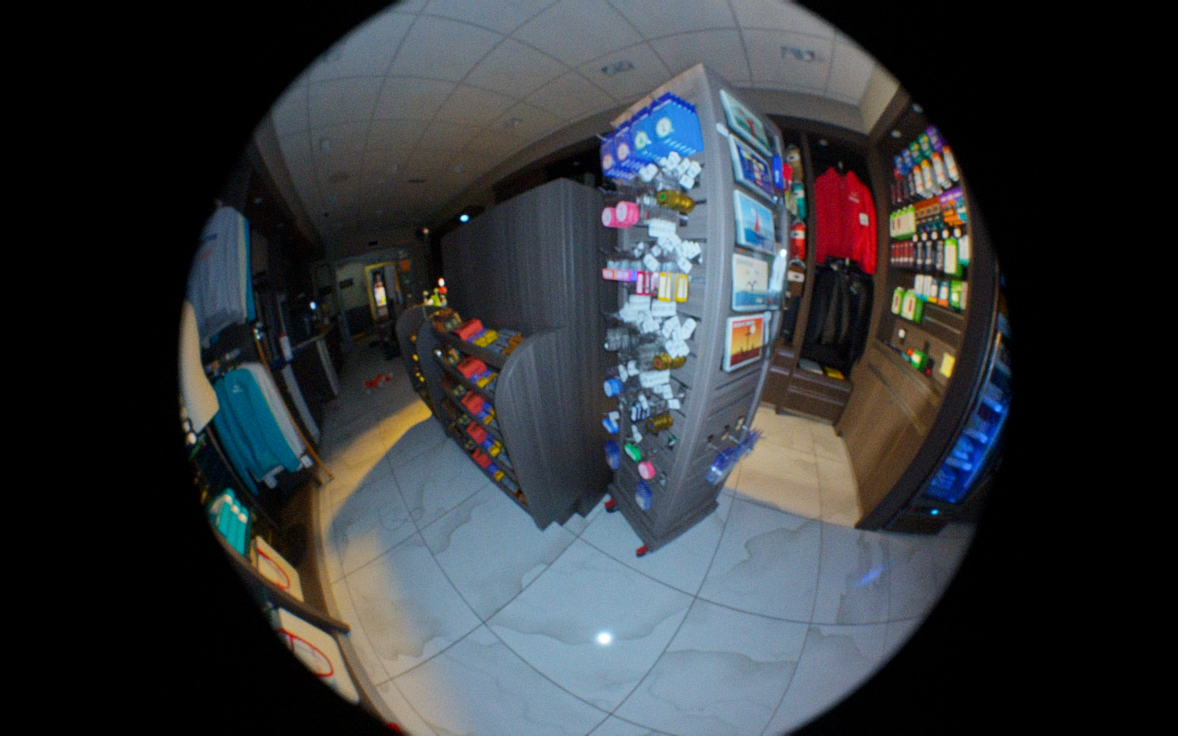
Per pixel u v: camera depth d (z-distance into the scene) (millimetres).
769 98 608
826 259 1247
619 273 493
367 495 900
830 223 959
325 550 417
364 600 325
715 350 399
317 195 932
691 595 605
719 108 204
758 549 720
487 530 914
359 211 2082
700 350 423
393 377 2491
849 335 1111
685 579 680
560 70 766
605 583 705
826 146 647
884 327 799
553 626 516
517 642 427
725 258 329
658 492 675
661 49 493
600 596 649
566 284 573
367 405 1839
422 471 1202
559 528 966
